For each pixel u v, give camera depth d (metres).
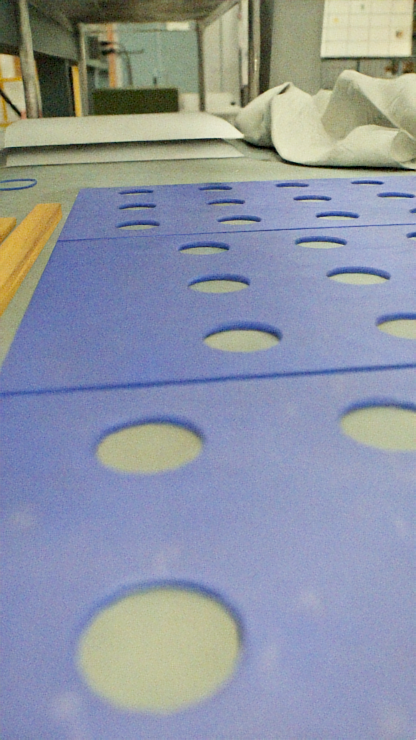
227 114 2.413
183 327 0.287
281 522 0.161
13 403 0.223
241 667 0.121
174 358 0.256
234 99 7.064
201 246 0.435
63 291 0.339
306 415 0.211
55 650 0.126
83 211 0.542
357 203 0.545
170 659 0.128
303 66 1.199
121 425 0.211
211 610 0.140
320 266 0.371
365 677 0.118
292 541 0.154
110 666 0.127
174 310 0.307
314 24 1.174
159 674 0.125
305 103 0.885
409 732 0.108
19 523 0.163
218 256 0.396
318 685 0.117
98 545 0.155
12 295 0.343
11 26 1.127
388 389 0.226
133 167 0.829
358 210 0.518
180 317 0.298
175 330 0.283
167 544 0.154
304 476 0.179
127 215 0.521
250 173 0.751
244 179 0.709
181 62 6.440
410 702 0.113
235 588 0.141
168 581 0.145
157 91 2.356
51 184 0.714
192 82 6.529
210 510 0.166
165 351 0.262
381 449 0.191
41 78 1.957
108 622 0.138
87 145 0.895
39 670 0.122
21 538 0.157
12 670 0.122
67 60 2.089
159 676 0.125
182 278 0.355
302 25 1.169
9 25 1.110
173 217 0.508
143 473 0.182
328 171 0.754
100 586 0.142
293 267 0.370
